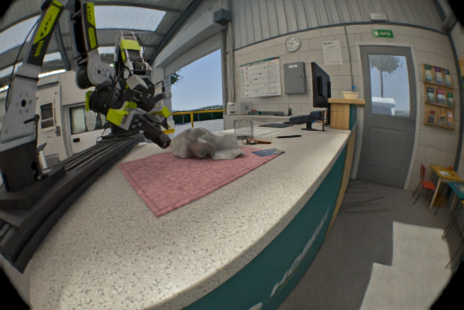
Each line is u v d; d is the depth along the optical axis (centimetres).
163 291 8.1
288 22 228.5
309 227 37.2
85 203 18.3
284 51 245.7
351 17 146.4
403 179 132.7
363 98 169.0
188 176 30.3
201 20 324.2
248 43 305.0
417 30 64.3
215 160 39.6
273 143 57.0
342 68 182.5
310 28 198.3
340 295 50.0
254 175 30.6
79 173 19.6
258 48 282.8
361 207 130.3
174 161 39.7
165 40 562.2
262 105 306.0
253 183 27.3
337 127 89.0
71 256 8.0
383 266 53.3
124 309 5.4
